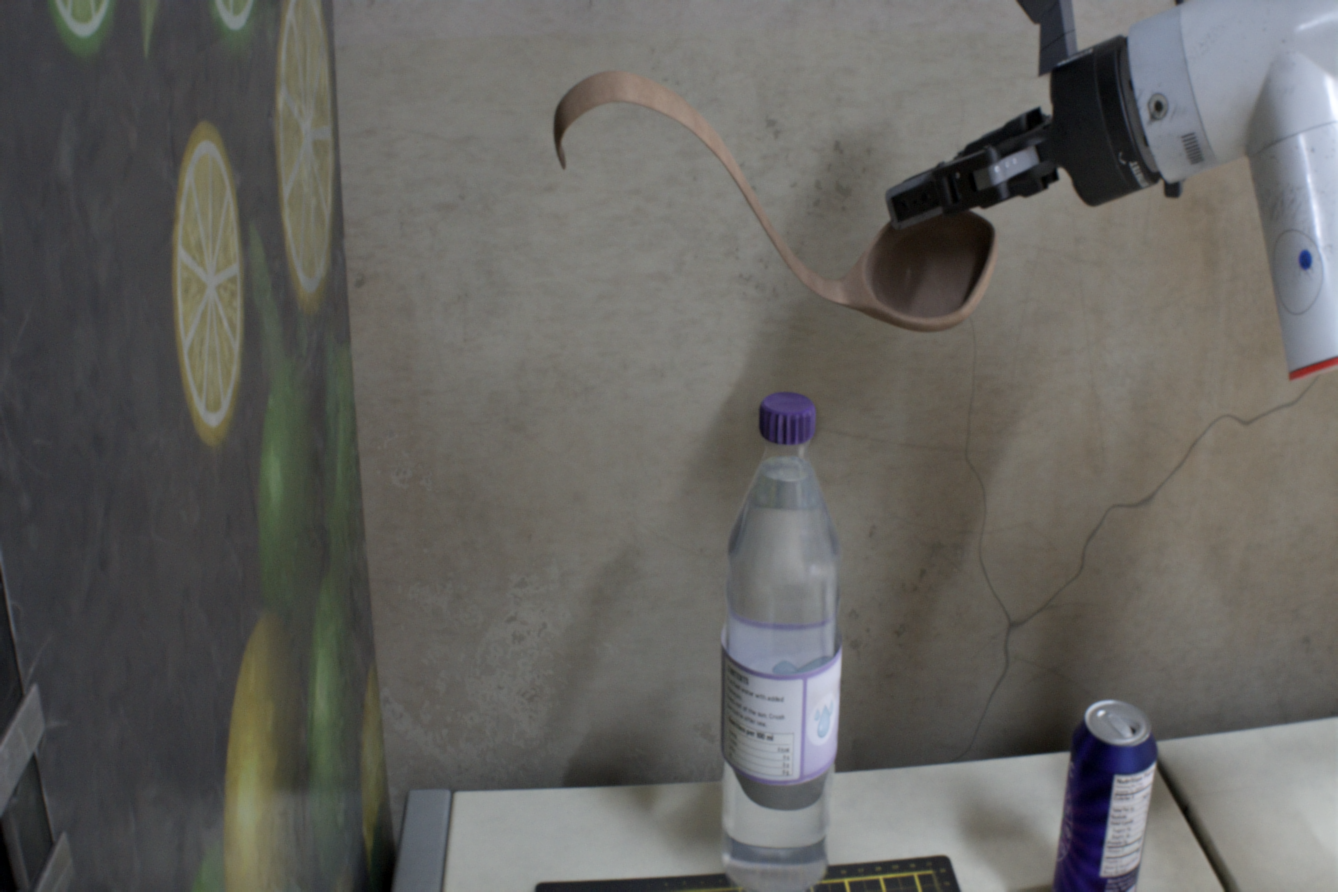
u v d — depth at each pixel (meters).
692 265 0.978
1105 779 0.806
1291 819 0.930
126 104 0.434
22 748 0.332
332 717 0.785
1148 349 1.021
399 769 1.083
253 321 0.618
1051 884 0.891
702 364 1.001
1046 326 1.010
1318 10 0.647
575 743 1.086
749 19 0.929
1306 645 1.115
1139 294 1.008
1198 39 0.692
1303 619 1.107
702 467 1.024
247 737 0.583
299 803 0.683
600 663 1.067
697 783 1.004
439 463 1.009
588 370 0.996
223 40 0.561
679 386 1.004
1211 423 1.044
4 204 0.332
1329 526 1.082
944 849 0.930
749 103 0.947
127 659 0.427
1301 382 1.040
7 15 0.330
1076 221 0.987
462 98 0.931
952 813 0.964
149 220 0.461
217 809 0.528
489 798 0.987
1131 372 1.026
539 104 0.937
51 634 0.361
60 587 0.370
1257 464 1.058
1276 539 1.081
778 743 0.833
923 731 1.107
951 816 0.961
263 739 0.613
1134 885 0.838
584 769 1.094
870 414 1.021
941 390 1.019
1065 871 0.844
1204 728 1.131
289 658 0.676
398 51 0.918
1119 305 1.009
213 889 0.514
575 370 0.995
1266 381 1.037
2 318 0.331
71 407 0.383
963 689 1.098
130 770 0.424
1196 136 0.705
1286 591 1.097
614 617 1.056
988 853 0.924
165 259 0.481
